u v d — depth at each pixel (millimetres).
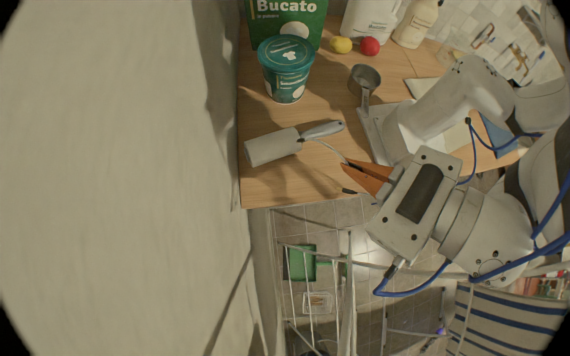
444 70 498
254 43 446
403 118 337
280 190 388
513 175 102
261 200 383
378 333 1033
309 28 397
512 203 95
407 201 165
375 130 411
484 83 146
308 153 407
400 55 495
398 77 469
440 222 141
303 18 366
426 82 469
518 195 93
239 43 484
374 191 213
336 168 401
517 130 142
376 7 345
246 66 461
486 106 166
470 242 107
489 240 92
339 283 1146
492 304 161
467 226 113
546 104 69
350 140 416
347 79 457
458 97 193
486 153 425
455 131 432
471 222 111
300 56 317
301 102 436
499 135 442
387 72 471
